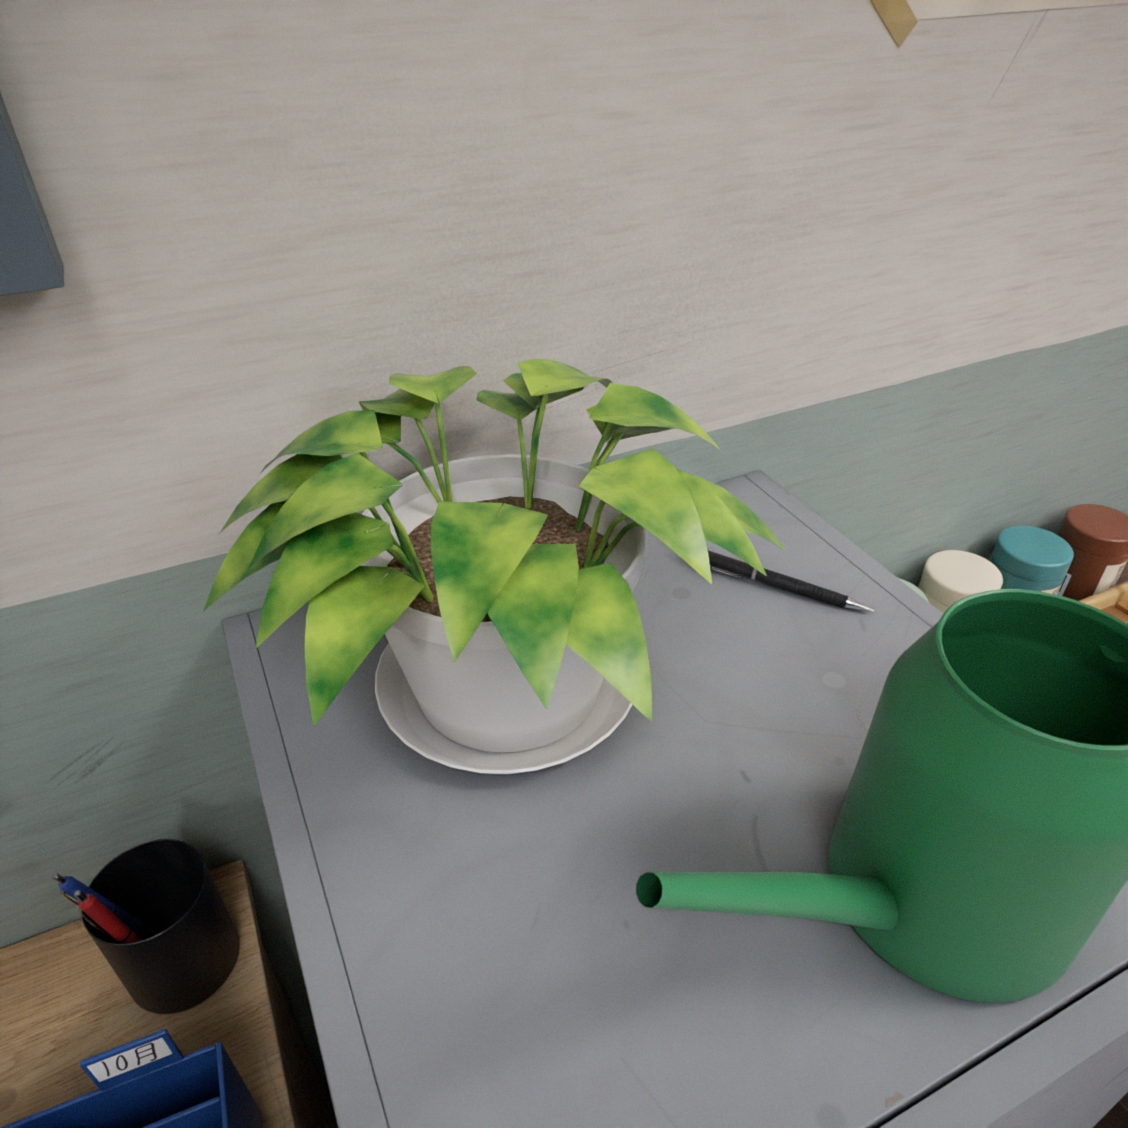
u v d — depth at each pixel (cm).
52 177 39.9
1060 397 86.3
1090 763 28.7
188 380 47.8
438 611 42.4
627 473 38.9
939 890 33.7
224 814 67.6
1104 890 31.9
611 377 60.4
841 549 63.2
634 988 37.4
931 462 82.8
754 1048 35.4
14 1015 60.8
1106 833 29.4
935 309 71.1
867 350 70.3
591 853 42.8
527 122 48.0
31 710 55.0
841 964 38.2
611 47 47.8
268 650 54.7
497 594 33.4
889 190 62.0
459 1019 36.3
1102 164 70.2
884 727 34.5
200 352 47.2
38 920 65.2
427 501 49.9
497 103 46.8
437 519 35.5
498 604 34.0
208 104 41.0
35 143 38.9
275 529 38.0
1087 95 65.3
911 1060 35.0
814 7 51.7
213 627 57.5
